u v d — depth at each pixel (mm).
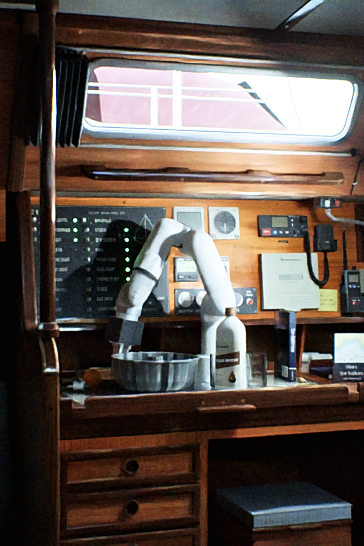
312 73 2829
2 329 3114
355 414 2870
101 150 2776
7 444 2908
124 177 2780
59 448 2445
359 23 2705
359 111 2951
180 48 2676
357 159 3045
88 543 2595
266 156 2944
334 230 3375
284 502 2952
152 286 2946
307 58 2803
